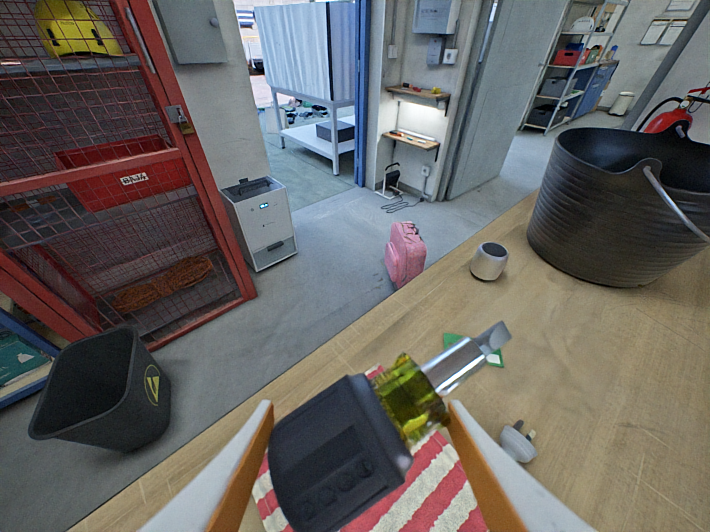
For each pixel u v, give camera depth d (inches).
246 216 61.51
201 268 65.05
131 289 59.20
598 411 14.27
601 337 17.70
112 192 42.28
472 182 108.76
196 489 2.76
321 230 88.52
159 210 61.93
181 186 48.86
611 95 213.76
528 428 13.64
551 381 15.46
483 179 113.98
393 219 93.92
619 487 11.91
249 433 3.57
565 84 151.46
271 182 66.28
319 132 130.29
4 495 38.23
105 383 44.64
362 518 10.93
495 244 20.57
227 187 69.59
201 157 42.71
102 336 41.30
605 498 11.62
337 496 3.32
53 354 44.87
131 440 40.00
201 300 61.03
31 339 41.76
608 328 18.23
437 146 88.73
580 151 24.28
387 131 97.66
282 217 68.40
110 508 11.26
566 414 14.14
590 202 17.97
